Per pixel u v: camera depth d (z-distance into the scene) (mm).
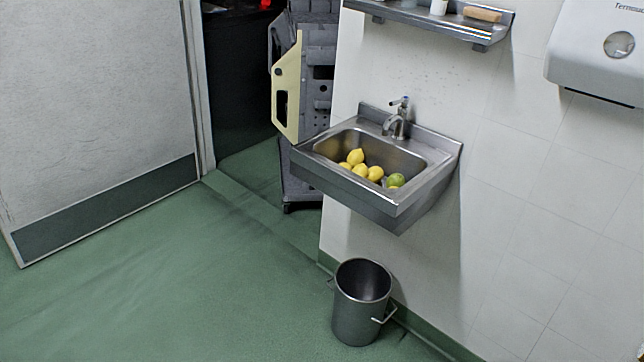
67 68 1751
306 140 1353
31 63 1642
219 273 2016
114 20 1818
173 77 2161
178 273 2000
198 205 2422
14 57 1591
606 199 1097
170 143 2318
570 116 1077
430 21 1102
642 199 1042
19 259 1928
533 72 1095
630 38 801
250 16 2505
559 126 1104
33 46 1624
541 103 1112
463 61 1208
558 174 1154
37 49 1639
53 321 1749
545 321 1364
